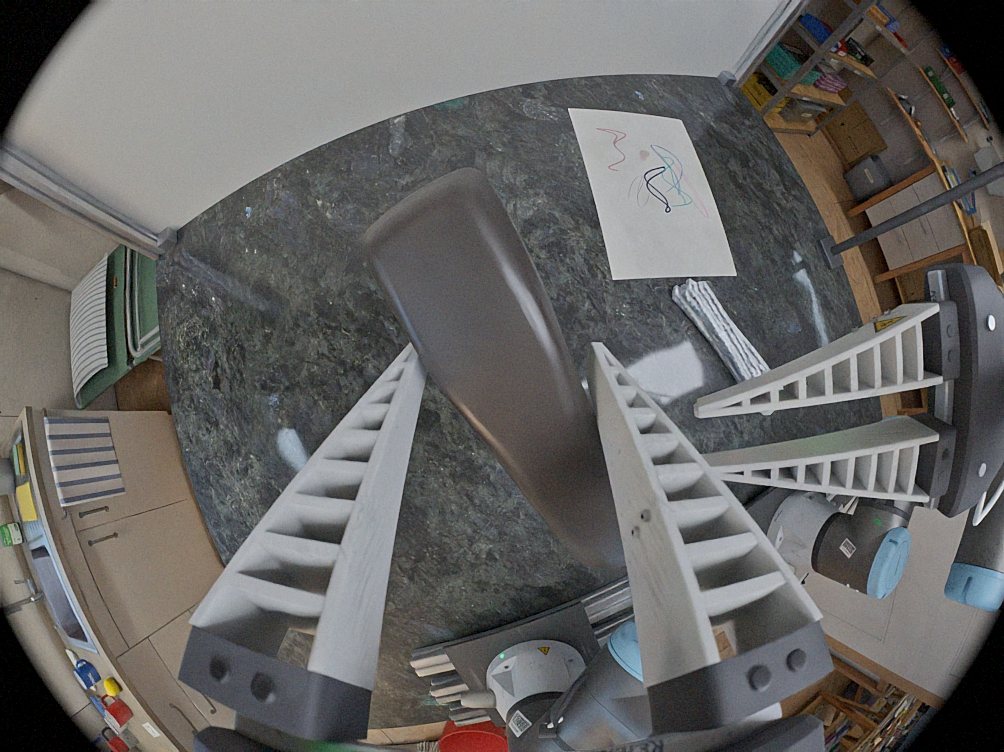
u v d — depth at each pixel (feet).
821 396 0.300
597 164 1.505
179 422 1.291
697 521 0.225
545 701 0.880
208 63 0.658
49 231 1.796
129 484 2.585
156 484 3.067
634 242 1.479
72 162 0.503
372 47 1.002
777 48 3.174
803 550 1.070
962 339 0.176
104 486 2.070
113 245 3.119
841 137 5.003
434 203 0.314
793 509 1.213
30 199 1.149
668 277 1.476
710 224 1.517
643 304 1.457
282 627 0.195
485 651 1.184
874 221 4.440
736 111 1.628
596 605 1.244
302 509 0.213
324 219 1.411
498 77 1.434
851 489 0.280
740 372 1.379
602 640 1.230
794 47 3.188
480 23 1.052
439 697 1.172
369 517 0.220
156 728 0.999
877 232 1.135
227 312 1.351
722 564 0.201
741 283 1.502
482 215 0.313
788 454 0.339
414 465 1.352
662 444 0.277
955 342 0.179
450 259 0.323
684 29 1.200
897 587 1.693
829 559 0.914
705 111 1.601
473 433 1.375
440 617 1.300
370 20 0.861
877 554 0.685
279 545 0.181
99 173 0.677
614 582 1.340
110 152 0.647
